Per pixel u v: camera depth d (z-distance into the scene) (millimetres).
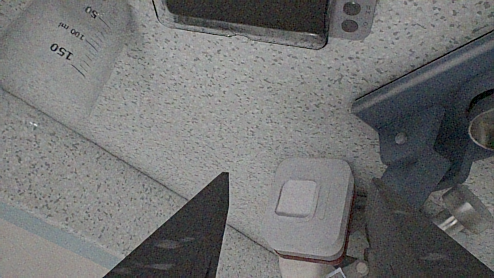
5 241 465
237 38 328
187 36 340
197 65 363
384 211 100
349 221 407
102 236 494
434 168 314
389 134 330
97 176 507
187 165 500
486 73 277
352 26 281
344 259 404
